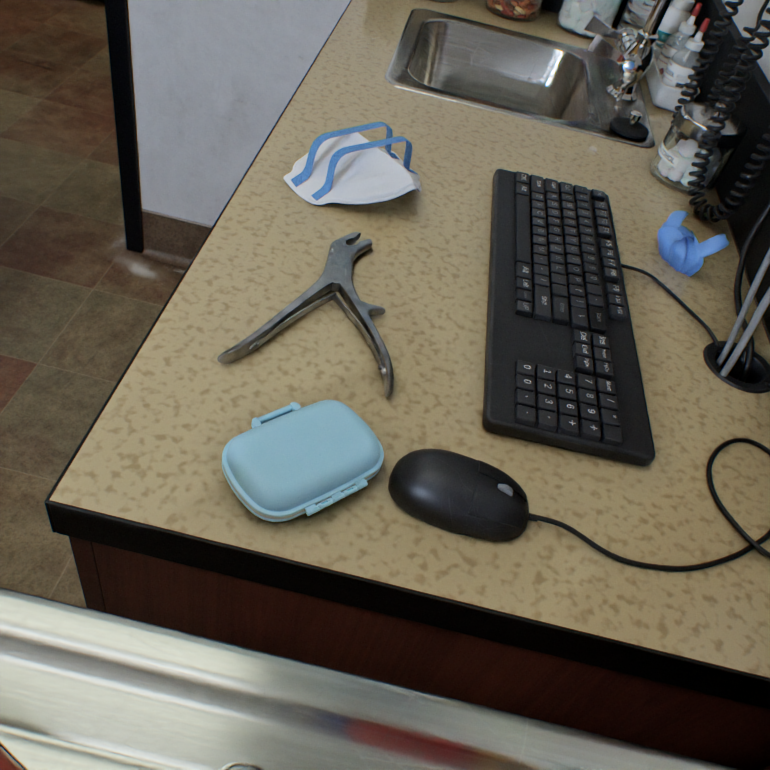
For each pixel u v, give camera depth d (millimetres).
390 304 701
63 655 410
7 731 386
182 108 1735
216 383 590
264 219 763
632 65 1077
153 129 1789
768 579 550
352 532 514
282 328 641
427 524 530
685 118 929
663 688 539
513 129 1023
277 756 398
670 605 518
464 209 848
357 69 1073
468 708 425
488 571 511
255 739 402
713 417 668
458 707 424
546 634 497
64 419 1618
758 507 600
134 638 419
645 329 745
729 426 664
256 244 730
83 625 419
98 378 1718
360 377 624
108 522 492
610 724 603
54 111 2525
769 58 986
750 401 694
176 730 398
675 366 711
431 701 424
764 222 847
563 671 548
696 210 924
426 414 607
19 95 2558
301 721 410
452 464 525
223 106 1713
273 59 1611
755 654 502
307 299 663
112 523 492
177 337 619
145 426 547
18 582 1342
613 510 570
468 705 426
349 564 496
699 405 677
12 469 1506
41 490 1484
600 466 600
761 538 572
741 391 702
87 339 1799
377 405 604
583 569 526
